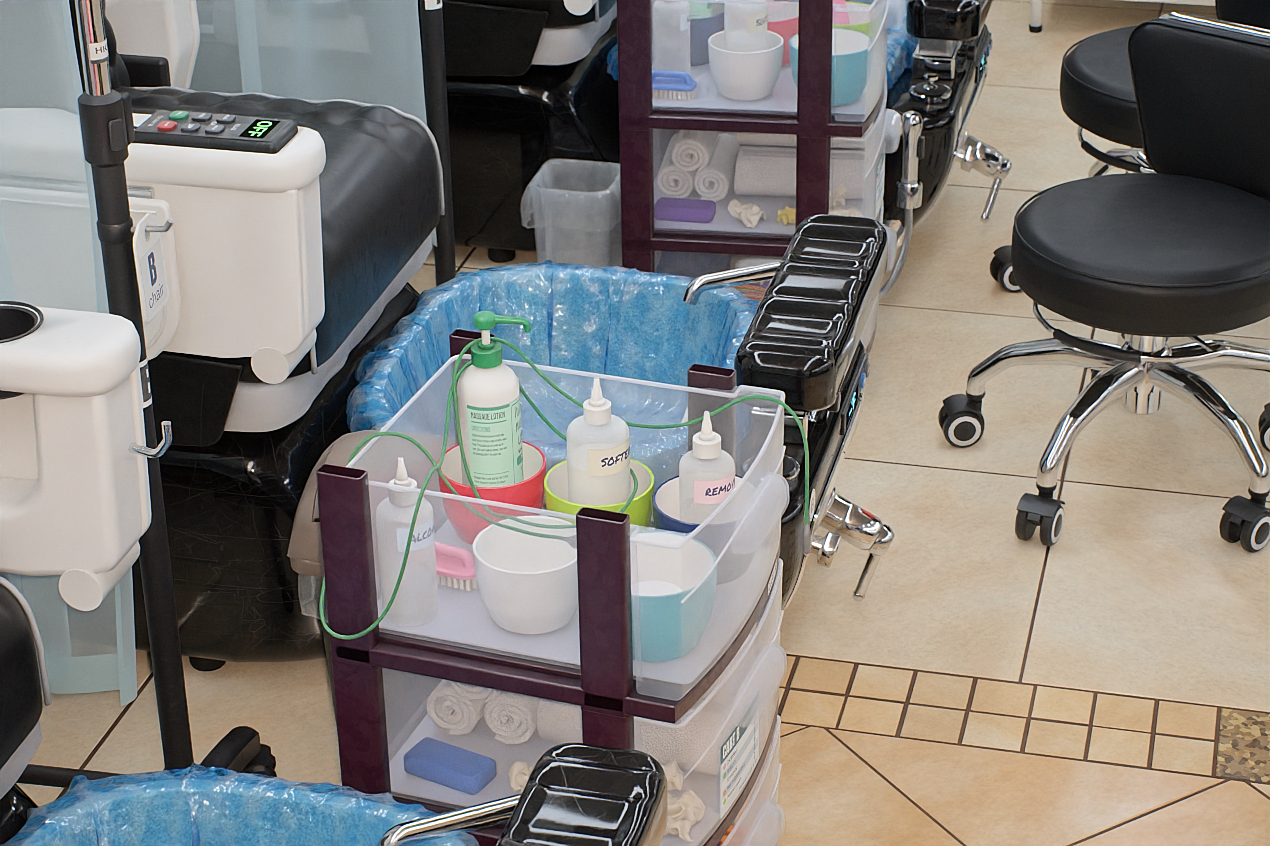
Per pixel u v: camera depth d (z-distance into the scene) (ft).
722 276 10.771
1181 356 11.197
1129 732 10.131
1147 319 11.003
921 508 11.751
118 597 8.833
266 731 10.237
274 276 9.110
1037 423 12.478
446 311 10.975
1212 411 11.382
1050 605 10.986
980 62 14.167
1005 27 17.722
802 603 11.035
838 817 9.665
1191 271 10.966
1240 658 10.593
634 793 7.098
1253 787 9.799
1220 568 11.235
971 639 10.756
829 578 11.216
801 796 9.788
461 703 8.562
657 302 11.121
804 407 9.494
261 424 9.831
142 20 11.420
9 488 7.973
